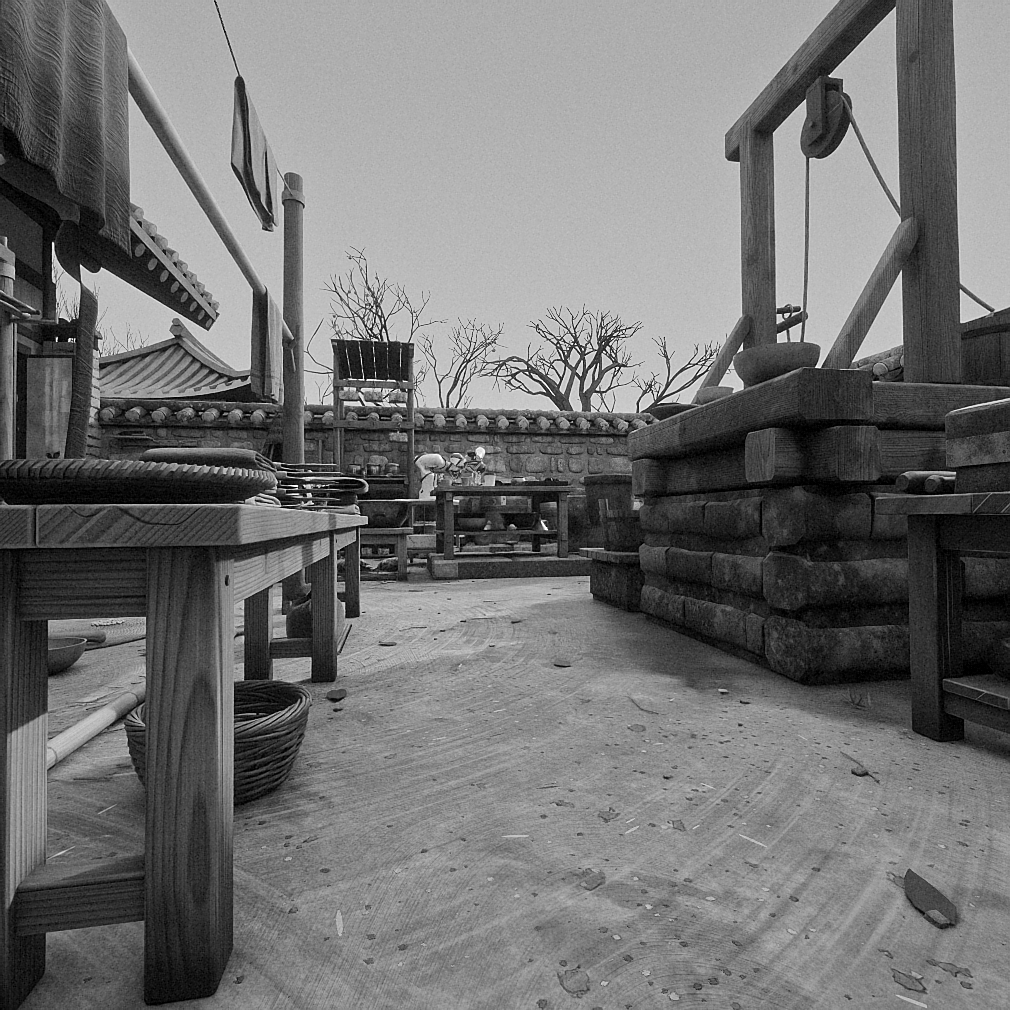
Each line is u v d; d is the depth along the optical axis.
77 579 0.466
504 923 0.550
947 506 0.921
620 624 2.084
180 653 0.468
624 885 0.606
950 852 0.660
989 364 1.643
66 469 0.427
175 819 0.465
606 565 2.590
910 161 1.495
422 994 0.469
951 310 1.447
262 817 0.750
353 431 6.367
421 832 0.711
